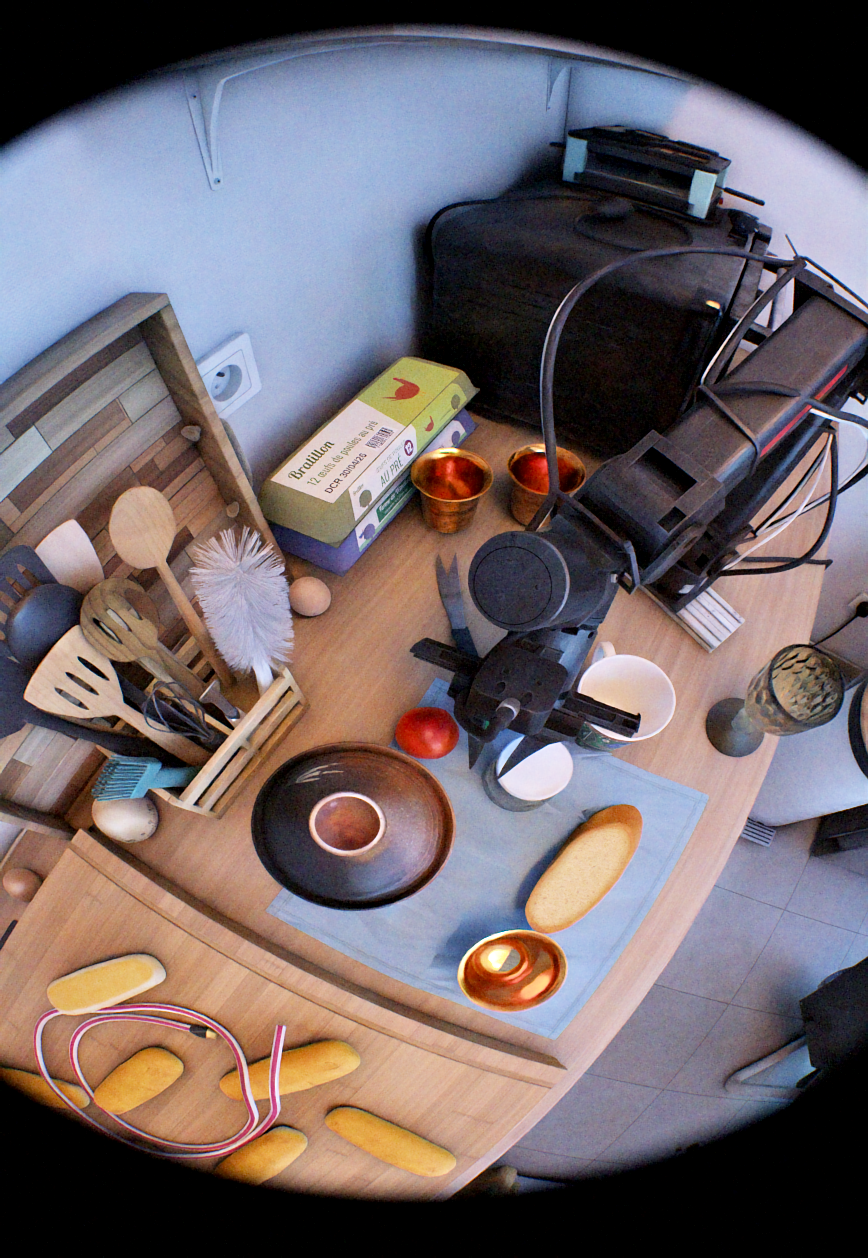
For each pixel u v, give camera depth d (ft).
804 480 1.501
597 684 1.861
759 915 4.019
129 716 1.375
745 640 2.091
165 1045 1.225
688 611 2.090
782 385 0.987
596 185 1.999
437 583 2.211
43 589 1.042
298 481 1.878
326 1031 1.295
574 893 1.543
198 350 1.451
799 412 1.028
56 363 0.957
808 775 3.483
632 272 1.586
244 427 1.852
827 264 2.187
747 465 1.096
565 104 2.019
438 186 1.814
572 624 1.243
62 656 1.107
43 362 0.973
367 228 1.683
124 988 1.229
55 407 1.103
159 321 1.125
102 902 1.465
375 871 1.475
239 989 1.355
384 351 2.332
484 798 1.824
